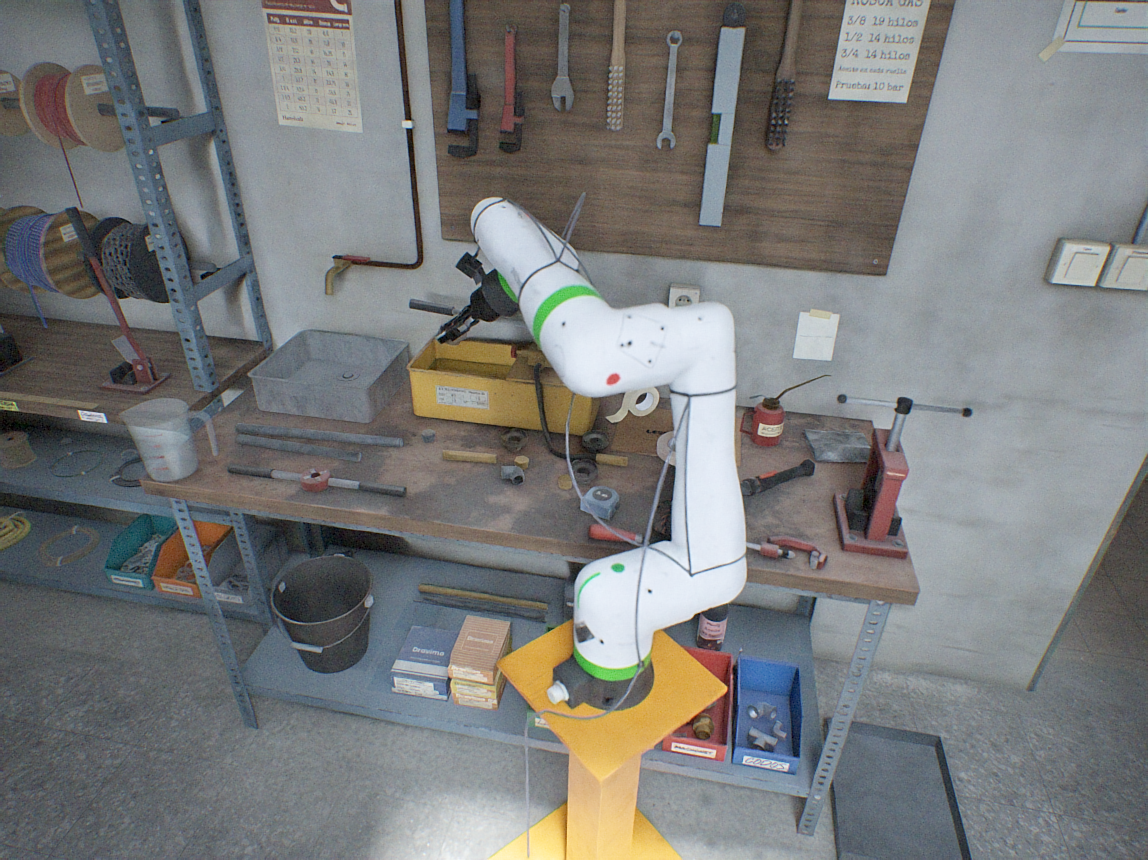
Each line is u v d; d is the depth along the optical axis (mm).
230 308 2067
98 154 1900
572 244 1766
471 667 1852
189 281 1728
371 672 2019
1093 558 1958
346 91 1699
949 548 2026
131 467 2253
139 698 2145
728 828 1856
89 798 1889
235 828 1831
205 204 1915
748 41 1481
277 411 1838
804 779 1777
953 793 1902
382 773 1963
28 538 2541
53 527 2592
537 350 1748
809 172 1585
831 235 1643
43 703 2125
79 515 2645
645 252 1743
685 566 1216
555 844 1801
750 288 1757
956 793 1948
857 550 1438
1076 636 2419
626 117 1598
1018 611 2090
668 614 1201
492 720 1899
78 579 2380
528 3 1520
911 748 2057
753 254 1697
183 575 2374
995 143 1507
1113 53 1394
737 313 1795
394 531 1578
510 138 1666
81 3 1710
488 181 1726
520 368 1752
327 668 1992
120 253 1777
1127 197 1512
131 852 1777
